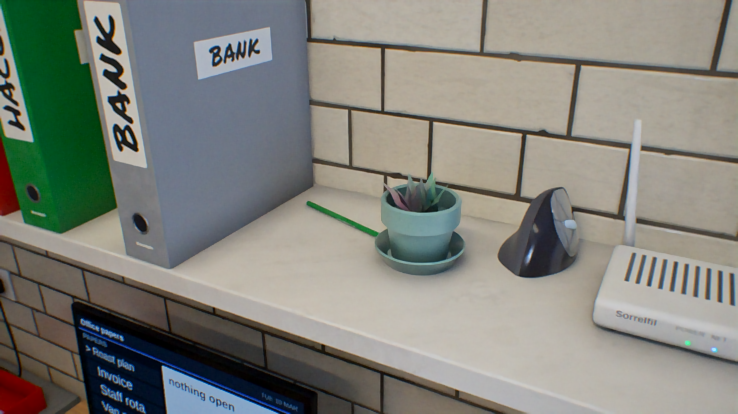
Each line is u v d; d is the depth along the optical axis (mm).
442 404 963
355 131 850
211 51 671
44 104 714
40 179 744
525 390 507
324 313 603
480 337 566
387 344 563
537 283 652
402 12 752
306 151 874
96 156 794
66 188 762
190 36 641
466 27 721
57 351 1515
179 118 651
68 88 739
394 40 771
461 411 949
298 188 876
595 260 697
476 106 751
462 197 808
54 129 732
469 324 585
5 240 1433
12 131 733
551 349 549
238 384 946
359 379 1032
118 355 1081
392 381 997
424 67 765
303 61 824
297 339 1070
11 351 1641
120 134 640
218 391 976
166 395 1048
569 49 675
